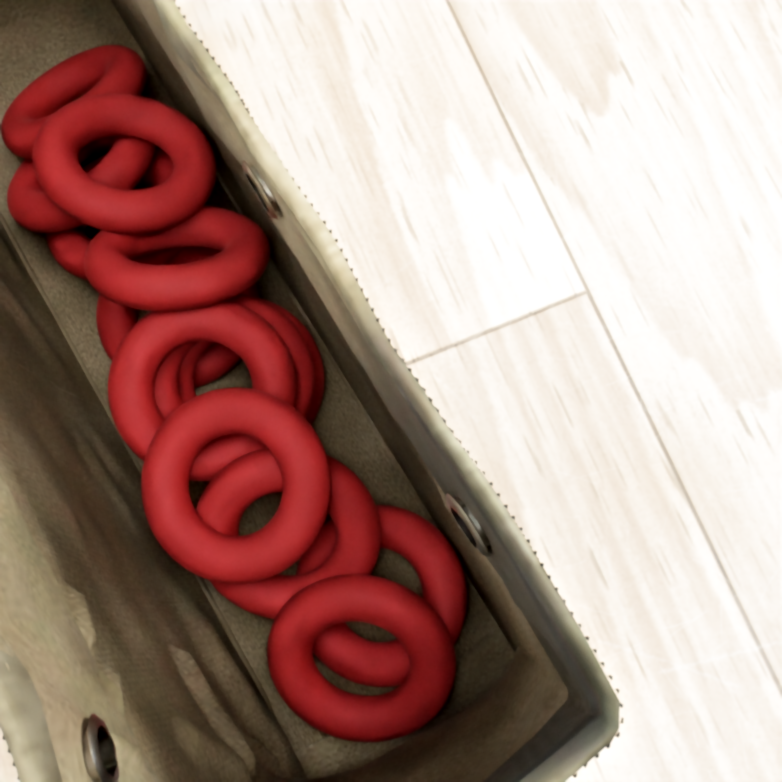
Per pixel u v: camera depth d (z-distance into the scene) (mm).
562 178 565
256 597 475
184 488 456
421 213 564
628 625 506
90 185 475
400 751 433
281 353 476
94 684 290
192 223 505
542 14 590
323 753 497
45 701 247
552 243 556
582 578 513
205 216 505
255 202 507
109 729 283
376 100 582
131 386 466
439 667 454
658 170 563
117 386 466
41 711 242
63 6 593
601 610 509
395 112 579
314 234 266
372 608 448
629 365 538
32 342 501
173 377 492
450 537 496
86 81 573
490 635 508
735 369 534
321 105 583
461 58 585
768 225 552
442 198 565
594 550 516
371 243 561
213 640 469
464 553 469
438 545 482
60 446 435
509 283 552
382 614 448
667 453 526
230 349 530
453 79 583
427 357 544
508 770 261
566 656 235
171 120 512
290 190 270
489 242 558
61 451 431
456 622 477
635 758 492
